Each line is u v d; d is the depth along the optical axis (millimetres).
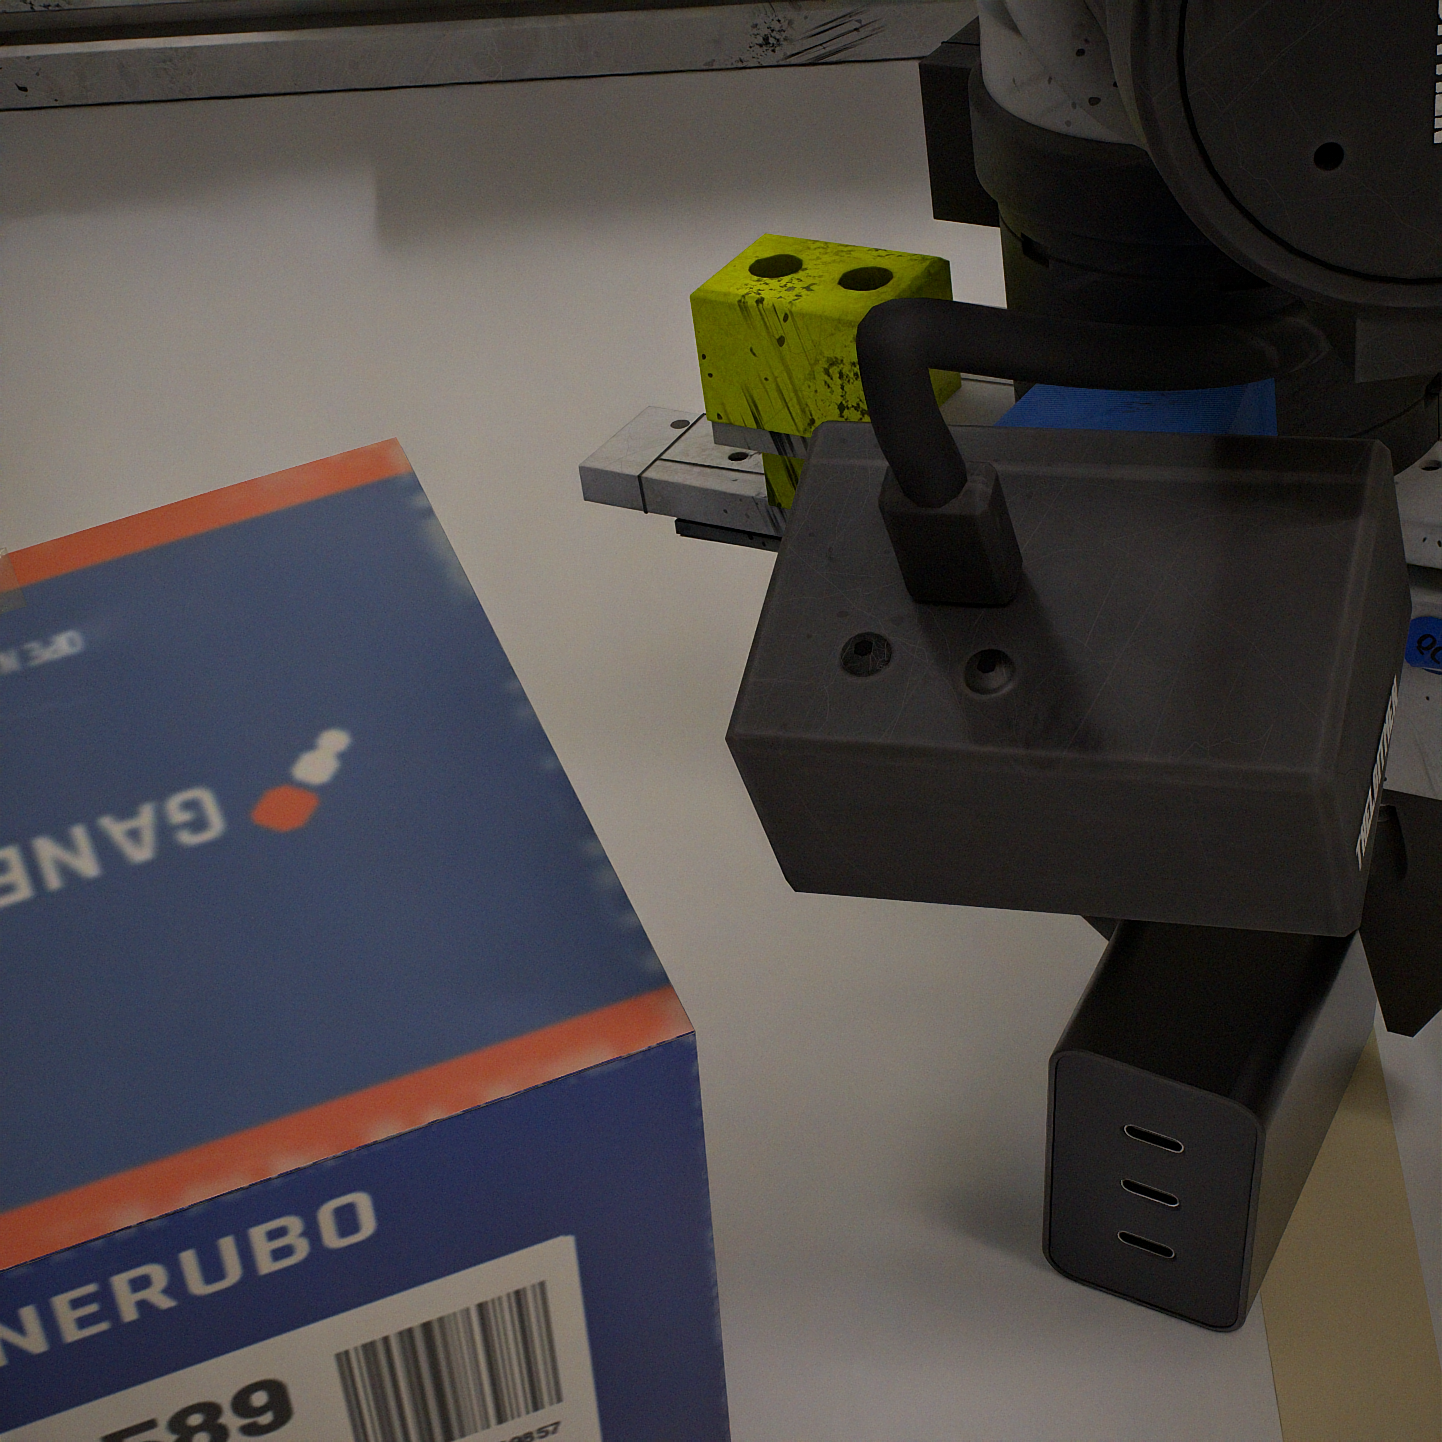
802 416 466
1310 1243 520
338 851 444
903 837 379
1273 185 328
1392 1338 508
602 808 588
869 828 379
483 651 467
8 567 483
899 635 374
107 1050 424
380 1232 425
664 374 664
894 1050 549
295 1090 418
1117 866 373
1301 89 323
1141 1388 504
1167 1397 503
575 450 650
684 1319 463
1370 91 324
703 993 559
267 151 718
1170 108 323
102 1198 409
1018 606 372
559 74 728
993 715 365
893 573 379
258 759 456
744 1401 506
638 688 607
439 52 723
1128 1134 486
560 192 704
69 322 683
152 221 704
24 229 704
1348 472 371
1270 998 481
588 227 696
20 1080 421
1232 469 376
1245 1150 476
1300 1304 513
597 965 429
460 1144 419
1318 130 326
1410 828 460
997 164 427
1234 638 363
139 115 729
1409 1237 520
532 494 642
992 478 361
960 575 369
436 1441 461
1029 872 379
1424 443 442
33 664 470
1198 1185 487
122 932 437
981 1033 551
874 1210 528
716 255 688
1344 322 343
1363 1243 519
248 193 709
